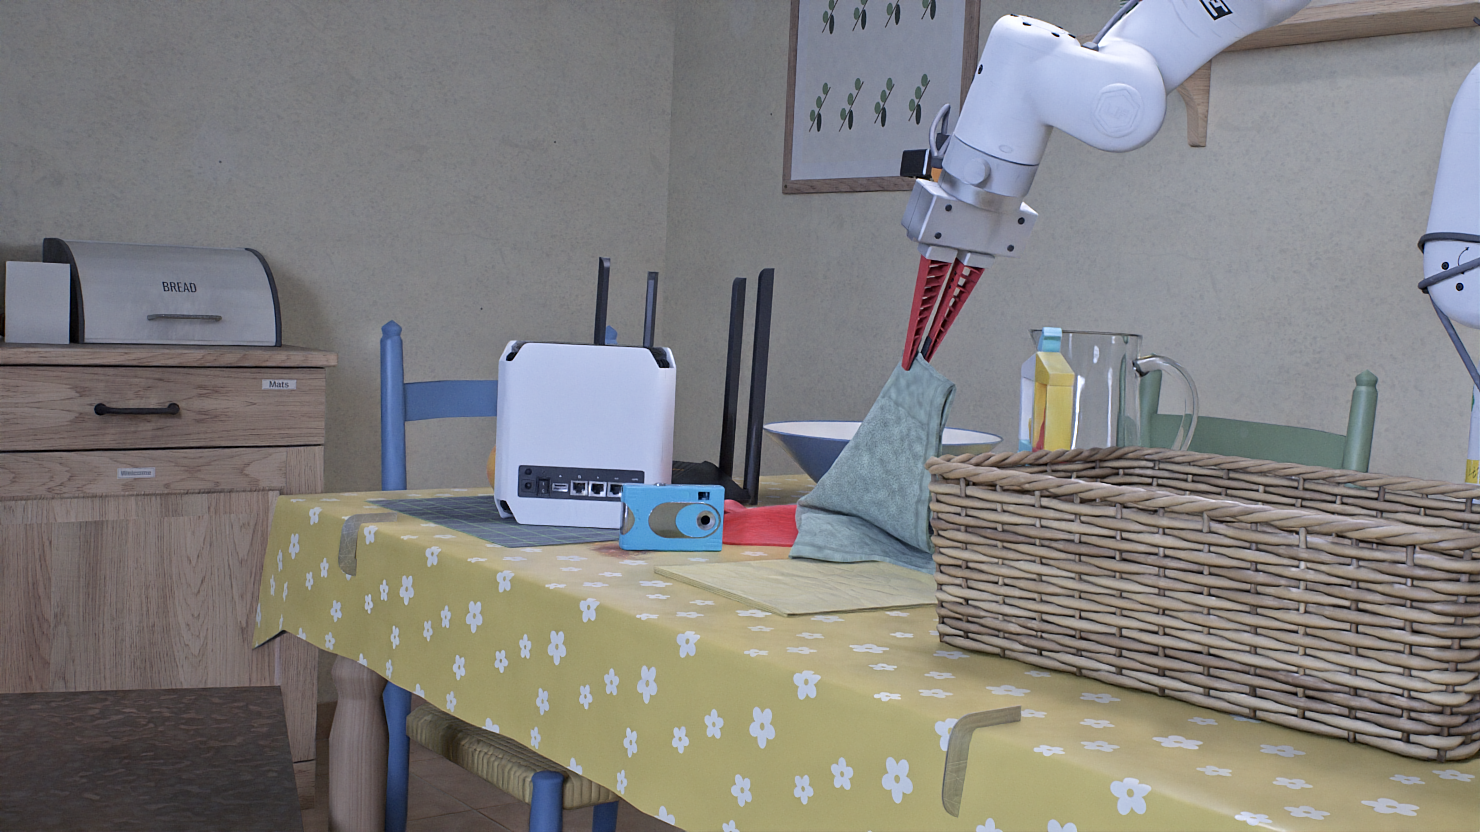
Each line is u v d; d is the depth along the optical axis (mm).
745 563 1432
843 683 1030
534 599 1323
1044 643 1082
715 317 3787
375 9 3462
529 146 3705
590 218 3815
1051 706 997
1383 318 2458
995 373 3088
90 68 3135
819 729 1039
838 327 3444
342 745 1734
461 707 1399
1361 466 1946
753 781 1090
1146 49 1384
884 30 3306
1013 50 1315
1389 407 2451
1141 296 2815
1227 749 918
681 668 1156
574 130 3770
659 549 1502
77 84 3124
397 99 3508
